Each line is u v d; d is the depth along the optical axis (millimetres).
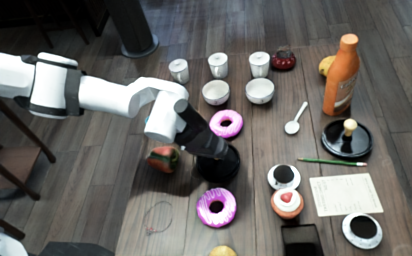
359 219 755
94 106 719
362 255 746
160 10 3000
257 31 2548
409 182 1590
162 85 701
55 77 692
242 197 883
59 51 2859
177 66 1170
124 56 2652
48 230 1775
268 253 782
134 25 2426
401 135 1756
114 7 2307
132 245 855
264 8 2724
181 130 704
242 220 844
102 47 2787
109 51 2733
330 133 938
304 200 848
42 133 2254
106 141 2104
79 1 2649
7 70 666
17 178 1747
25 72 685
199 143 767
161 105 683
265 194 877
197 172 958
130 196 948
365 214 800
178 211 891
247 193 888
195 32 2689
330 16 2500
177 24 2809
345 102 966
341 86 899
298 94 1080
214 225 824
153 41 2676
